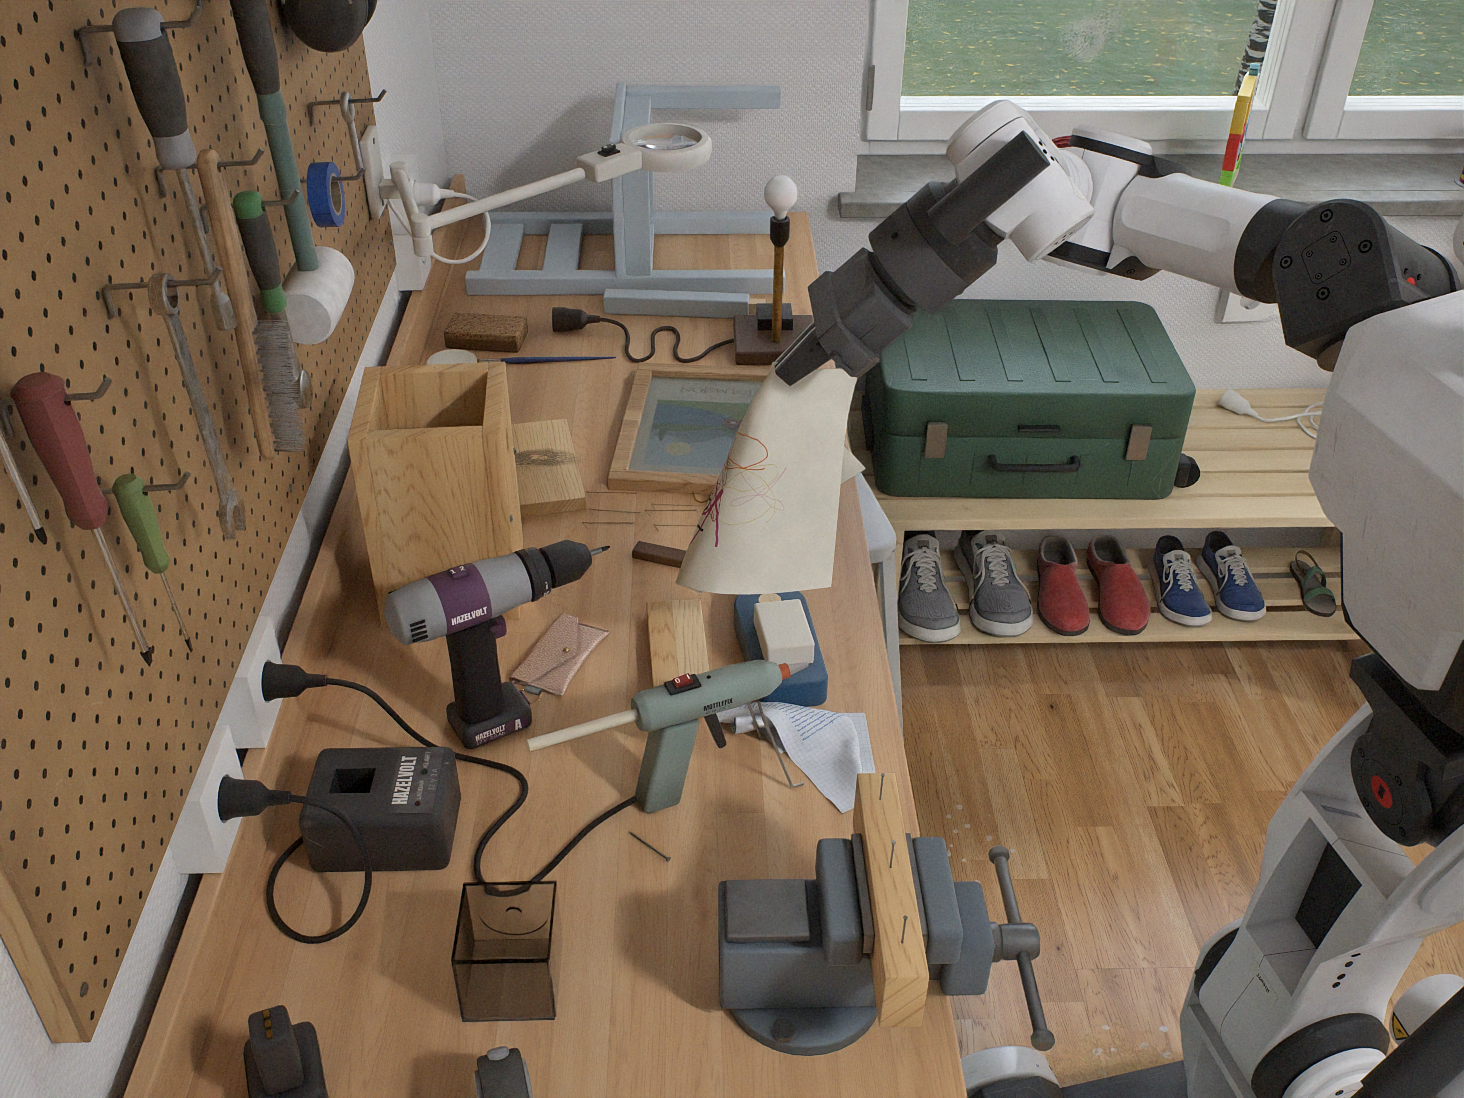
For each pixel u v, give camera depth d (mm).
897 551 2398
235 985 1134
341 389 1572
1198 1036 1500
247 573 1236
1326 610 2666
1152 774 2553
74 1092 943
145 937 1066
